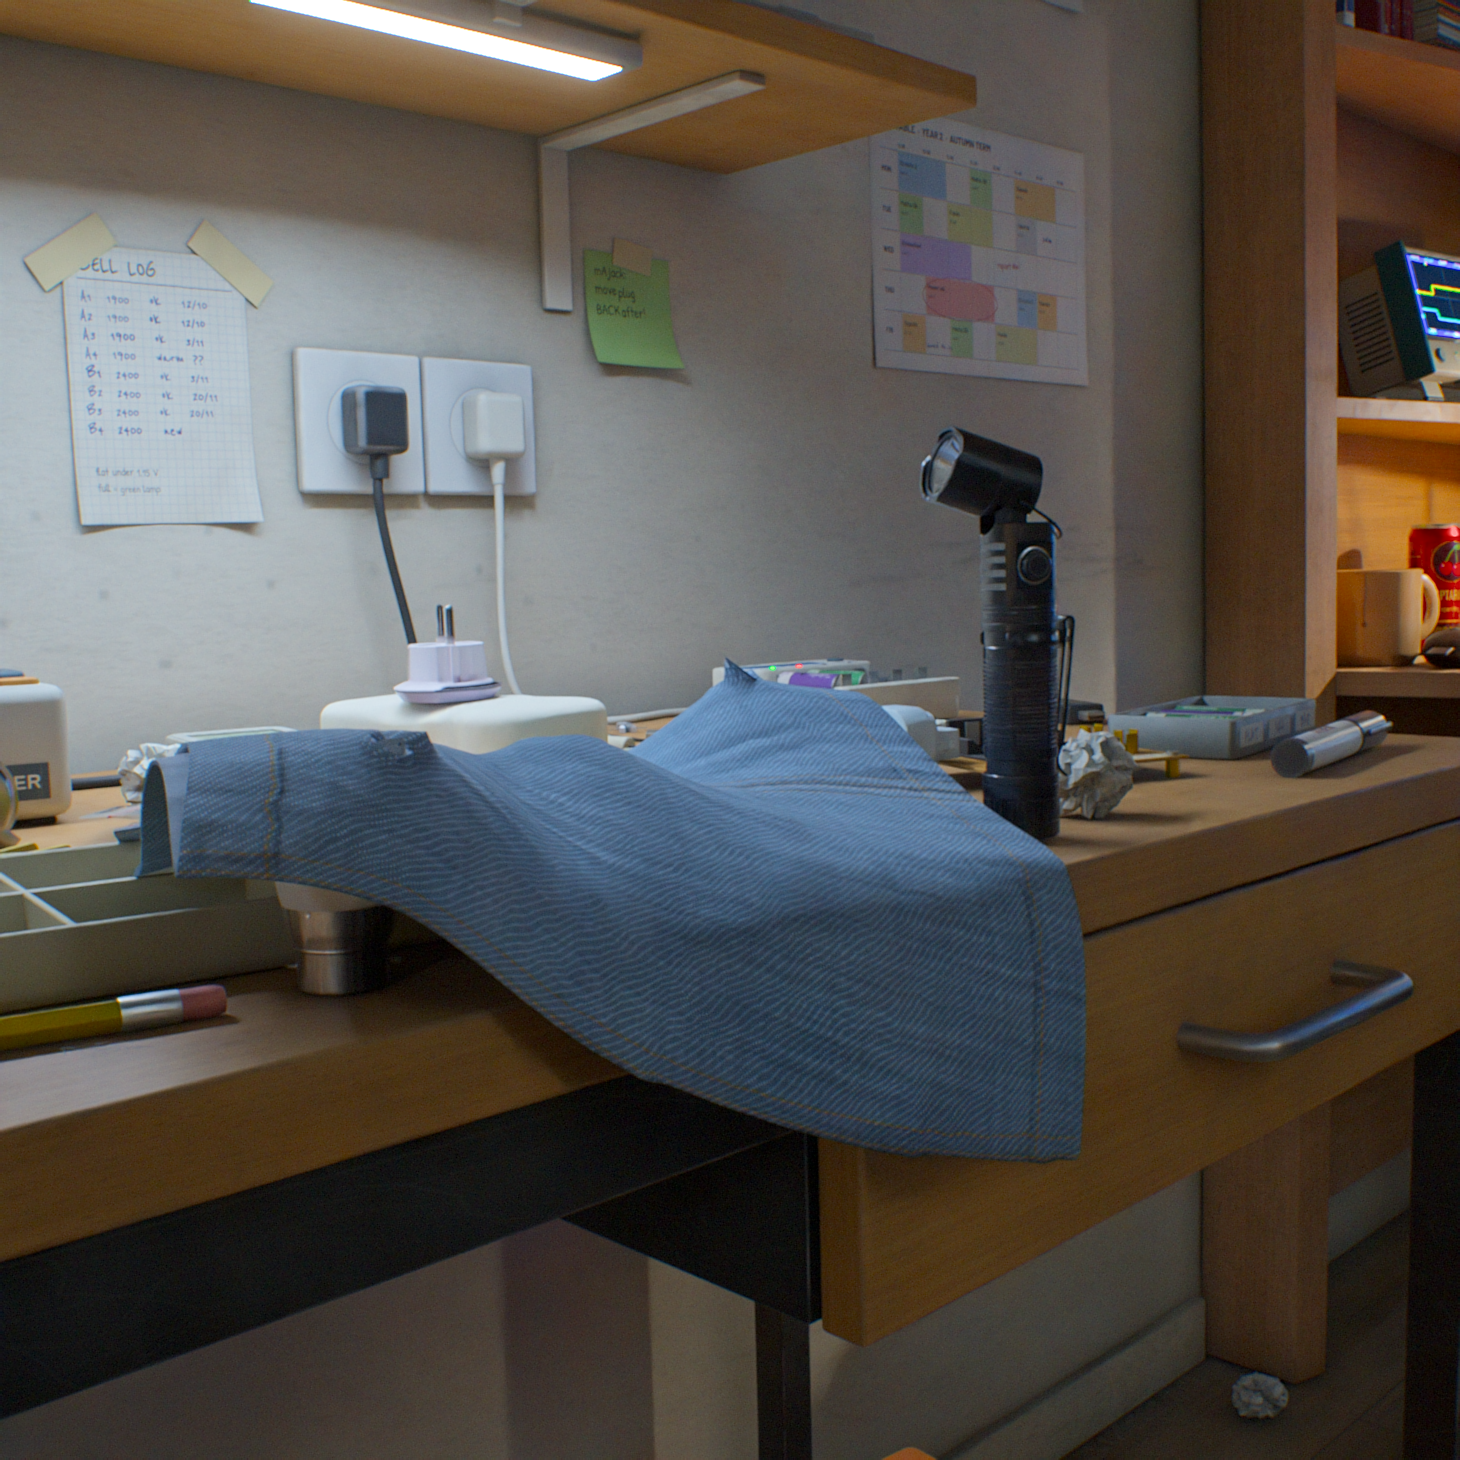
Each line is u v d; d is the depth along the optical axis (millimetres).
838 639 1289
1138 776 729
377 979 387
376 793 359
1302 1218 1654
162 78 883
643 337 1128
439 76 920
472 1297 1072
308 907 378
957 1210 500
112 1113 307
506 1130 398
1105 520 1542
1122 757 612
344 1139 343
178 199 894
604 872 416
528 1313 1106
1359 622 1650
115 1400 903
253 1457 965
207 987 365
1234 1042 570
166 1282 338
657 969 399
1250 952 621
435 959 418
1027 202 1429
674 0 836
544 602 1085
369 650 994
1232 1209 1705
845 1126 412
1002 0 1395
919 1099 432
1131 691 1588
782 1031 413
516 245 1054
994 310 1404
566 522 1095
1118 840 566
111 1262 329
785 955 427
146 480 890
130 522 884
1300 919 648
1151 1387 1660
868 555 1309
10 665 844
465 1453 1074
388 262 989
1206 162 1622
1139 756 723
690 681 1181
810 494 1258
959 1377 1452
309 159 948
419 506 1014
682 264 1155
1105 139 1512
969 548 1399
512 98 968
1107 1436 1589
